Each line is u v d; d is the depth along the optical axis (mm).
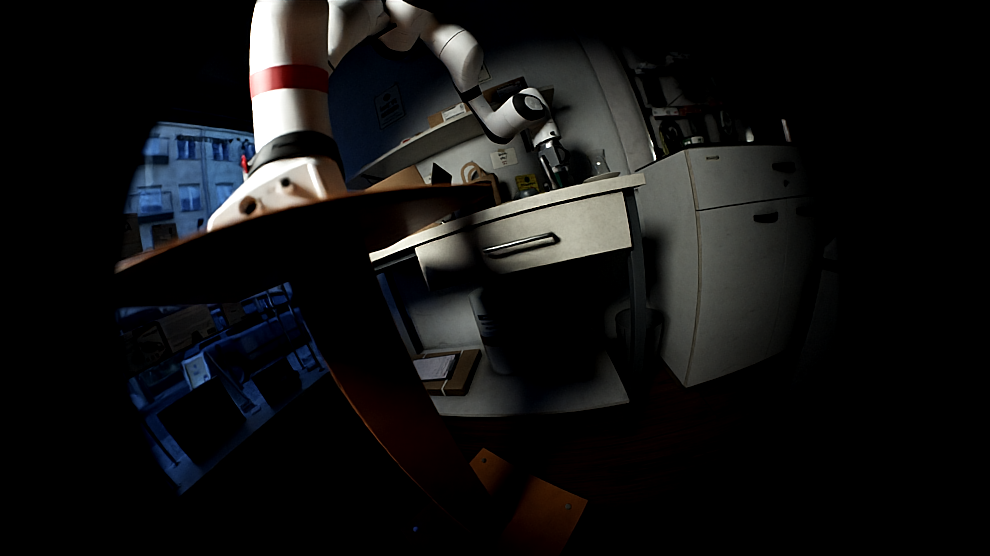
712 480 293
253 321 2625
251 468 430
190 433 321
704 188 410
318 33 113
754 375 473
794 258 323
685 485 333
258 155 137
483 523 360
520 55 715
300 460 646
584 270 1027
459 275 550
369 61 858
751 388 442
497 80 797
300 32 96
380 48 287
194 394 396
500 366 931
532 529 403
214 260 71
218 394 501
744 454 284
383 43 279
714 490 265
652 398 697
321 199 103
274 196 144
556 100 774
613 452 565
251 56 87
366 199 125
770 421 293
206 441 372
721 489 254
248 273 133
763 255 384
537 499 495
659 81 519
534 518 436
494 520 391
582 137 812
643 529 288
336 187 197
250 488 384
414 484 647
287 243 120
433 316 1350
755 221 367
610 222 416
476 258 524
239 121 834
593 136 796
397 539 422
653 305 893
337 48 189
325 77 164
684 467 383
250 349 2425
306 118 158
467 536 419
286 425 657
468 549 377
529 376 869
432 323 1371
